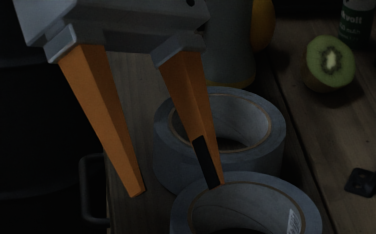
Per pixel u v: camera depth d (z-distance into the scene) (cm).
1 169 173.7
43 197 180.0
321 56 87.8
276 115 78.3
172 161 74.4
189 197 68.9
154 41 57.6
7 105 165.8
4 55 159.8
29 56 161.2
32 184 177.4
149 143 81.7
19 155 172.6
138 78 90.2
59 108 170.8
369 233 73.3
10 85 163.6
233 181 70.7
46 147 174.0
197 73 57.5
